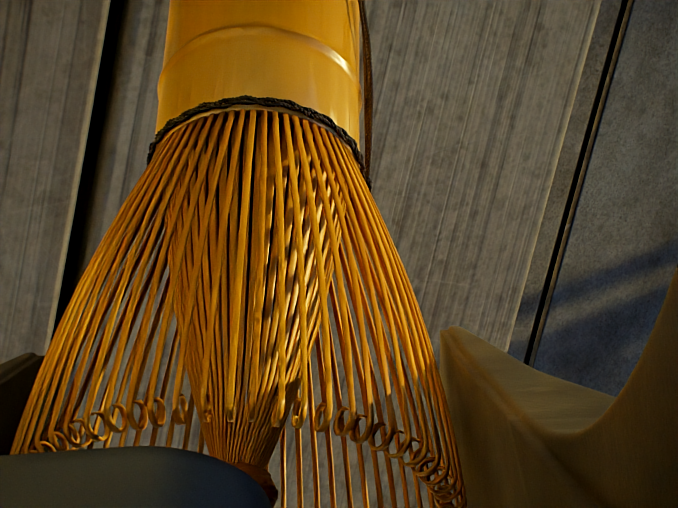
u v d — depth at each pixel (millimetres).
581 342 1448
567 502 91
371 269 174
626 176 1403
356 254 176
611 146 1380
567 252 1398
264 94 165
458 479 149
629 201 1416
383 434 168
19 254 327
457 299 395
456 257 390
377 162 366
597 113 1359
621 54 1348
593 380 1475
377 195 370
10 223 323
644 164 1409
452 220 385
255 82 166
